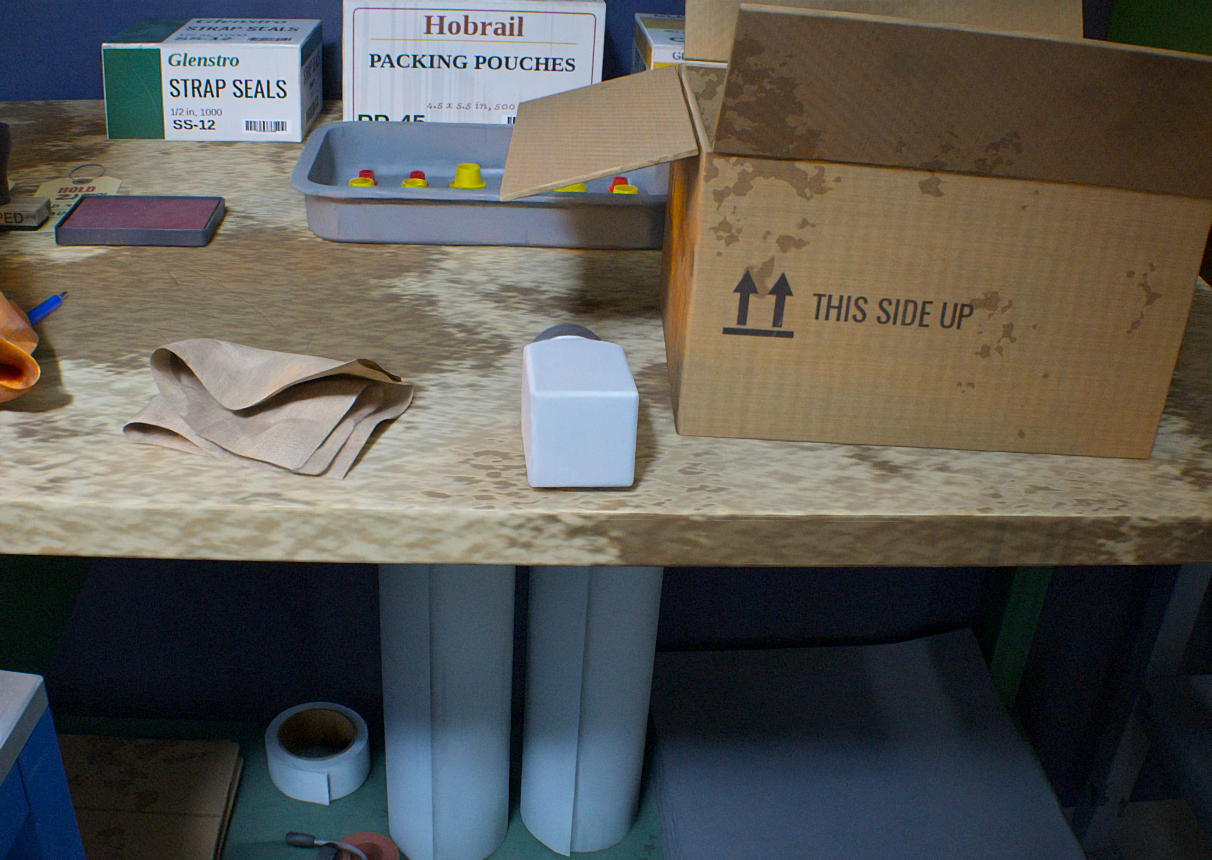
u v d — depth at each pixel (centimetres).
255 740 136.6
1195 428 67.2
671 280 69.3
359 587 142.1
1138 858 159.8
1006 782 127.2
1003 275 58.8
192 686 146.9
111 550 55.3
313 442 57.9
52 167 94.8
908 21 48.2
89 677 145.3
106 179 92.1
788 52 49.9
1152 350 60.7
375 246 82.7
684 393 61.6
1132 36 112.7
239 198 89.8
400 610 109.2
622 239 83.7
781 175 56.6
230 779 126.8
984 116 52.7
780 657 144.0
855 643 151.2
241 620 143.0
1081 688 158.1
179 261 78.8
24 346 60.1
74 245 80.5
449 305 74.9
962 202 57.2
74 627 141.9
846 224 57.6
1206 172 55.0
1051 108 52.0
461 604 108.1
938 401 61.9
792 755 129.8
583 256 83.2
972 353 60.7
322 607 143.0
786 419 62.3
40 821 50.0
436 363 68.0
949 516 57.9
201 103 100.5
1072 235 57.9
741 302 59.3
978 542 58.6
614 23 115.4
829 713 135.9
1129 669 149.6
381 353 68.7
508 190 57.7
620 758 121.2
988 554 59.0
